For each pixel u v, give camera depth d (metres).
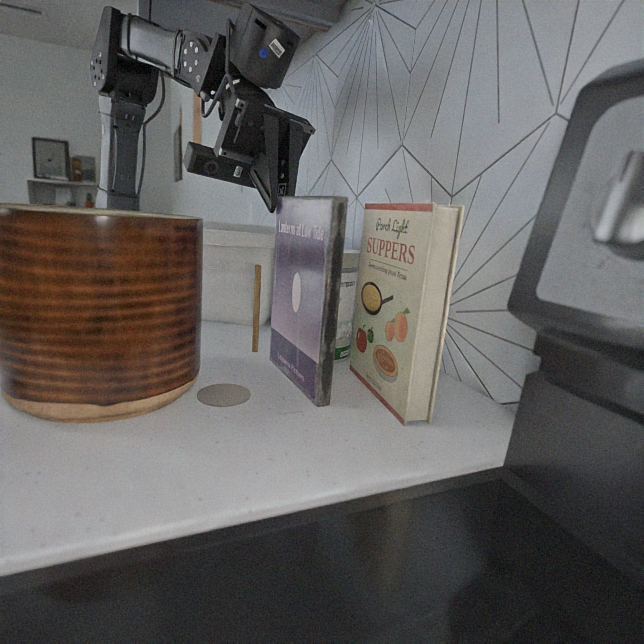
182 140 3.422
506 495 0.284
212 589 0.197
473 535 0.245
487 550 0.234
